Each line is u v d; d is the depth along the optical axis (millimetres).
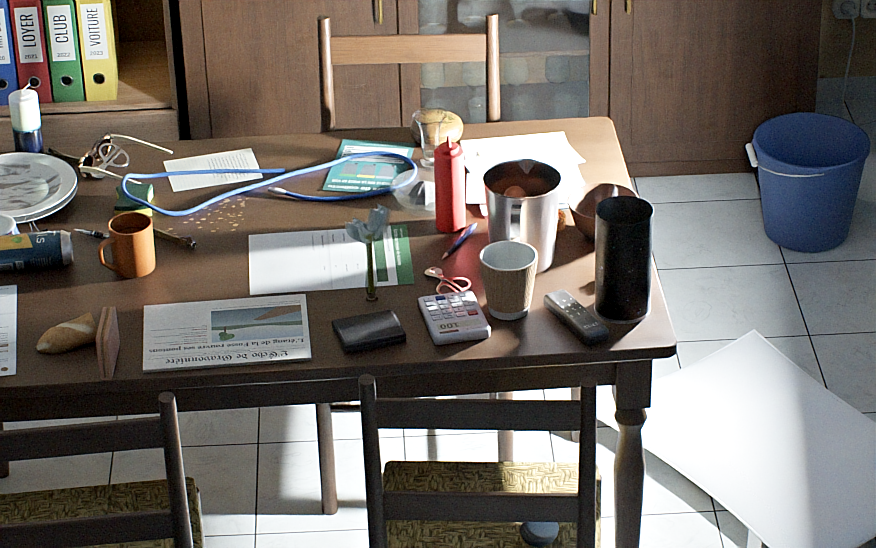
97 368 3900
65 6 5656
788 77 5729
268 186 4424
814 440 4698
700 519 4712
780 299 5425
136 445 3550
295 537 4697
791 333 5299
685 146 5823
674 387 4926
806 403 4814
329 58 4675
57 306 4072
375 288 4098
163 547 3944
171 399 3501
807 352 5229
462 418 3566
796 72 5723
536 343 3933
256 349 3926
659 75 5710
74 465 4926
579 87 6179
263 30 5594
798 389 4871
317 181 4436
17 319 4039
